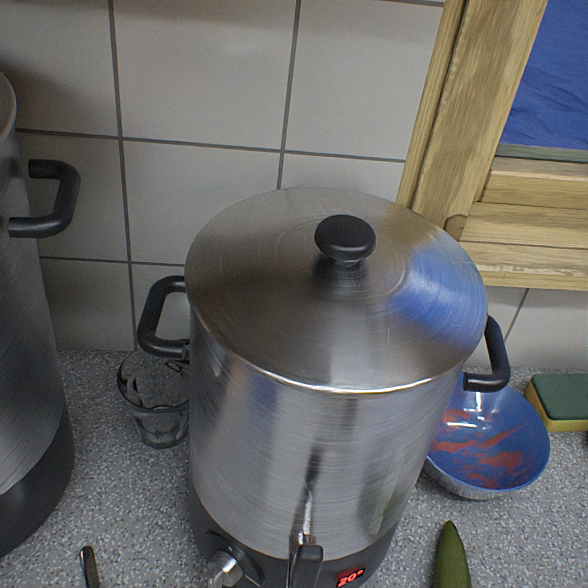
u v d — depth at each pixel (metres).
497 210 0.792
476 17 0.569
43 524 0.642
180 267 0.731
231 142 0.633
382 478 0.487
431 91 0.620
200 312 0.433
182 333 0.799
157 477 0.694
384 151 0.648
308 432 0.434
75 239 0.698
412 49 0.582
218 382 0.451
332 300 0.437
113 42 0.563
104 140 0.624
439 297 0.460
